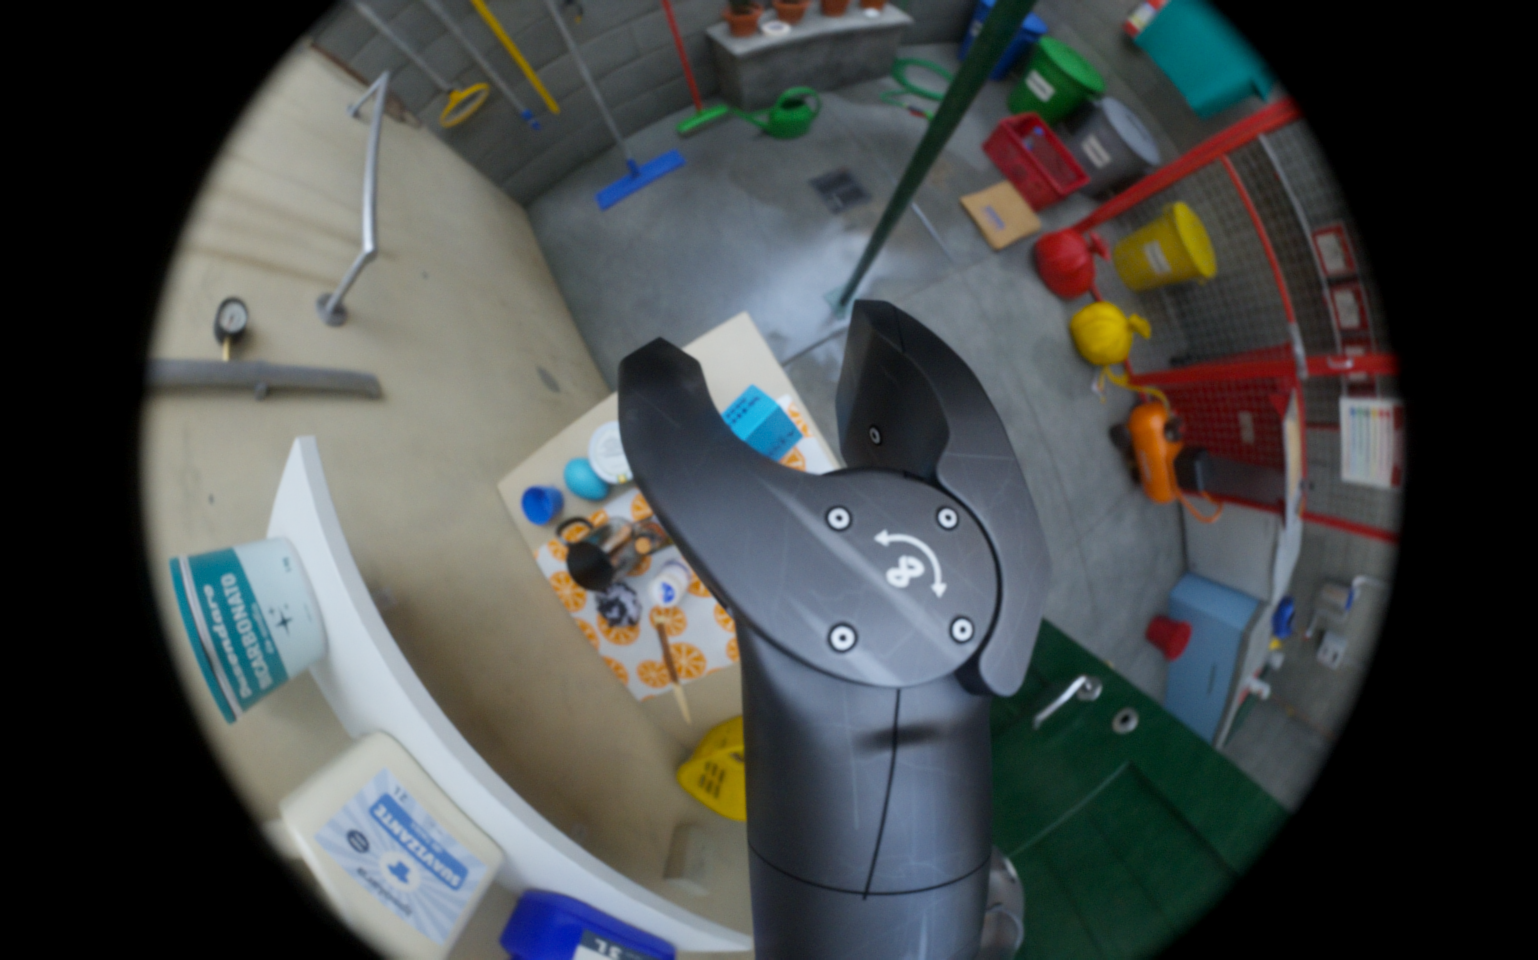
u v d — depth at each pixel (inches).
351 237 13.12
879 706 2.54
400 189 19.31
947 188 53.59
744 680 2.96
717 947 5.87
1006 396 56.51
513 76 26.70
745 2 27.58
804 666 2.68
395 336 17.41
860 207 54.18
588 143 49.13
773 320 55.81
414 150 21.67
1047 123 47.07
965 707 2.50
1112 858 6.84
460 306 26.66
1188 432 47.50
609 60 33.61
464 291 27.99
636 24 28.77
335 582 4.73
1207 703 42.14
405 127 19.41
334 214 10.92
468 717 11.58
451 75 19.41
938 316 55.60
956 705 2.50
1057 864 9.34
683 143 53.11
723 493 3.01
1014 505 2.94
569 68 31.22
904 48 50.11
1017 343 55.76
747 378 22.28
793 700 2.60
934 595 2.57
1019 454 57.24
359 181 13.21
